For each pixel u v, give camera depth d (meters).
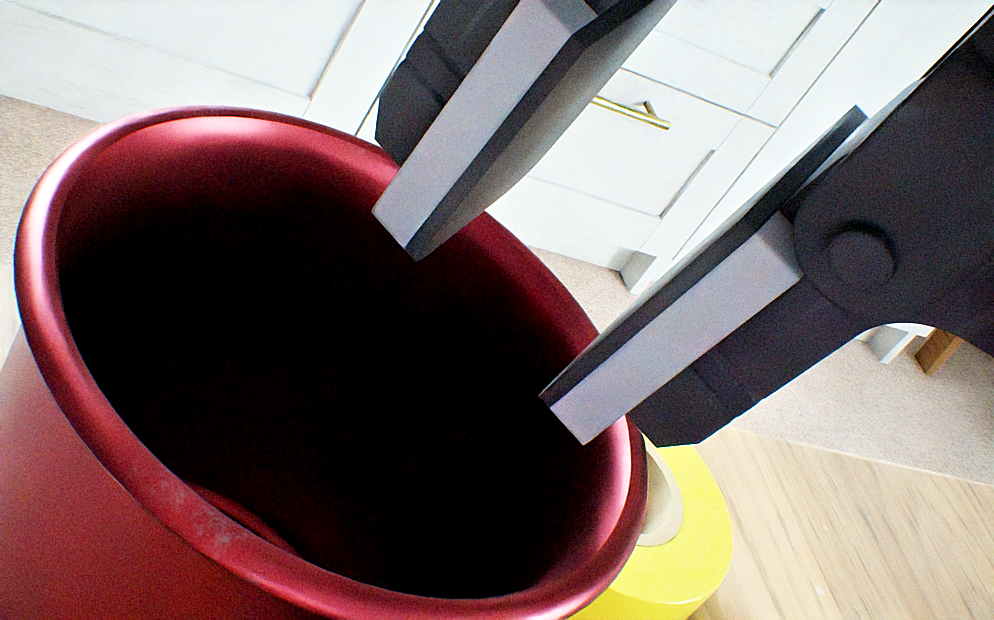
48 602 0.158
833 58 1.692
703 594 0.272
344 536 0.238
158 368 0.223
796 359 0.114
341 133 0.203
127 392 0.224
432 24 0.119
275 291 0.217
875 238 0.095
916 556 0.361
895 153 0.092
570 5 0.107
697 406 0.124
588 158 1.722
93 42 1.426
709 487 0.301
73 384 0.140
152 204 0.191
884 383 2.162
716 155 1.760
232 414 0.234
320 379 0.228
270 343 0.224
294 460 0.238
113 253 0.192
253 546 0.137
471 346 0.213
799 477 0.358
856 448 1.963
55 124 1.529
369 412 0.228
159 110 0.183
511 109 0.113
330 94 1.546
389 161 0.206
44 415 0.153
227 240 0.207
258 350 0.225
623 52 0.124
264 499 0.244
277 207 0.206
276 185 0.203
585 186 1.755
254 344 0.224
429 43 0.121
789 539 0.335
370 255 0.213
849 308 0.101
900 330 2.184
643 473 0.182
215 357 0.225
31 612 0.161
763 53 1.666
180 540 0.143
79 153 0.167
